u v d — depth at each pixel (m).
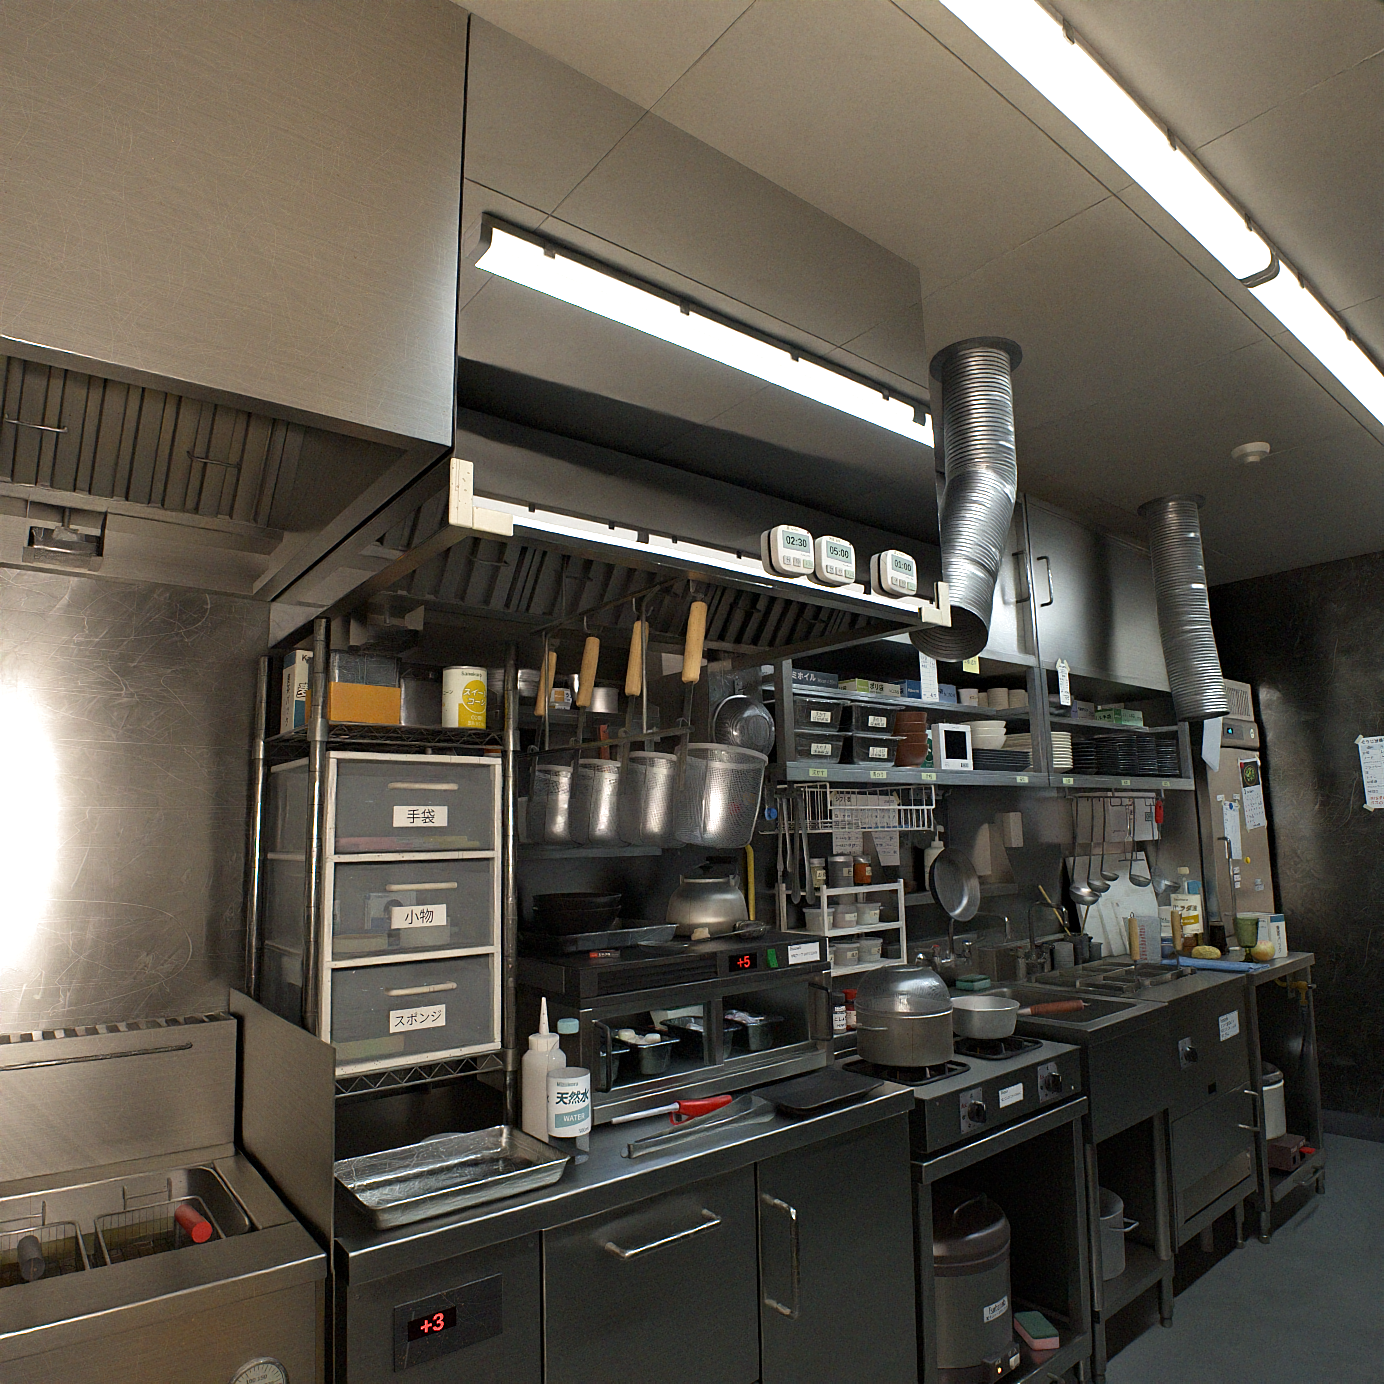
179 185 0.885
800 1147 1.531
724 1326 1.384
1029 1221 2.175
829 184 1.524
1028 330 1.993
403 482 1.144
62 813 1.449
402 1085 1.361
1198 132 1.395
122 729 1.521
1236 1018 2.744
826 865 2.549
